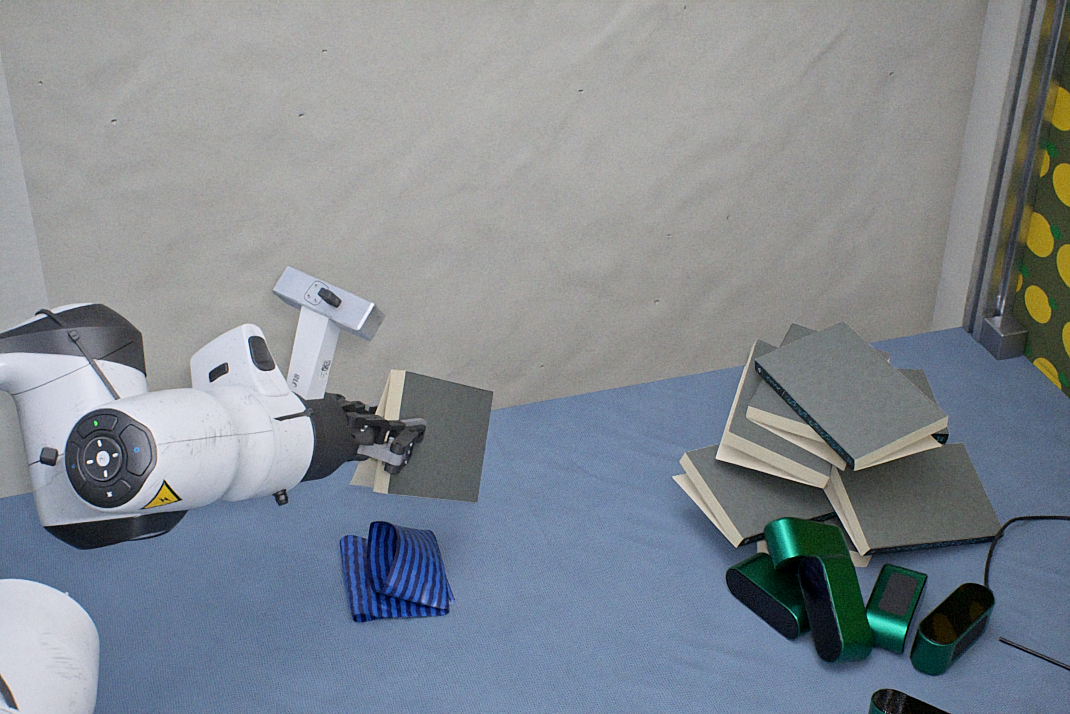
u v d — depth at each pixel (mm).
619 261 2011
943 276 2171
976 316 1906
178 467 1096
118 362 1178
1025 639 1490
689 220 2008
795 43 1914
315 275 1893
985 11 1969
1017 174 1790
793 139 1988
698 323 2102
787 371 1566
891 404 1521
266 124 1771
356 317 1211
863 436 1492
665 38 1859
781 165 2004
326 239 1871
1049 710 1415
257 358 1217
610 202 1959
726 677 1445
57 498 1147
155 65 1698
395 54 1771
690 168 1967
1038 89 1735
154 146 1747
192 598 1528
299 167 1811
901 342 1914
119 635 1485
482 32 1787
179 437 1098
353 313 1213
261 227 1838
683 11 1847
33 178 1726
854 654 1438
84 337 1165
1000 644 1484
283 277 1249
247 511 1638
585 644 1479
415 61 1783
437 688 1431
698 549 1593
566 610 1517
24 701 885
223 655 1464
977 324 1906
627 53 1855
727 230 2034
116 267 1812
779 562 1478
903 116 2018
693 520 1631
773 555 1485
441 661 1459
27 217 1748
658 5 1833
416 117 1820
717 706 1415
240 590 1538
